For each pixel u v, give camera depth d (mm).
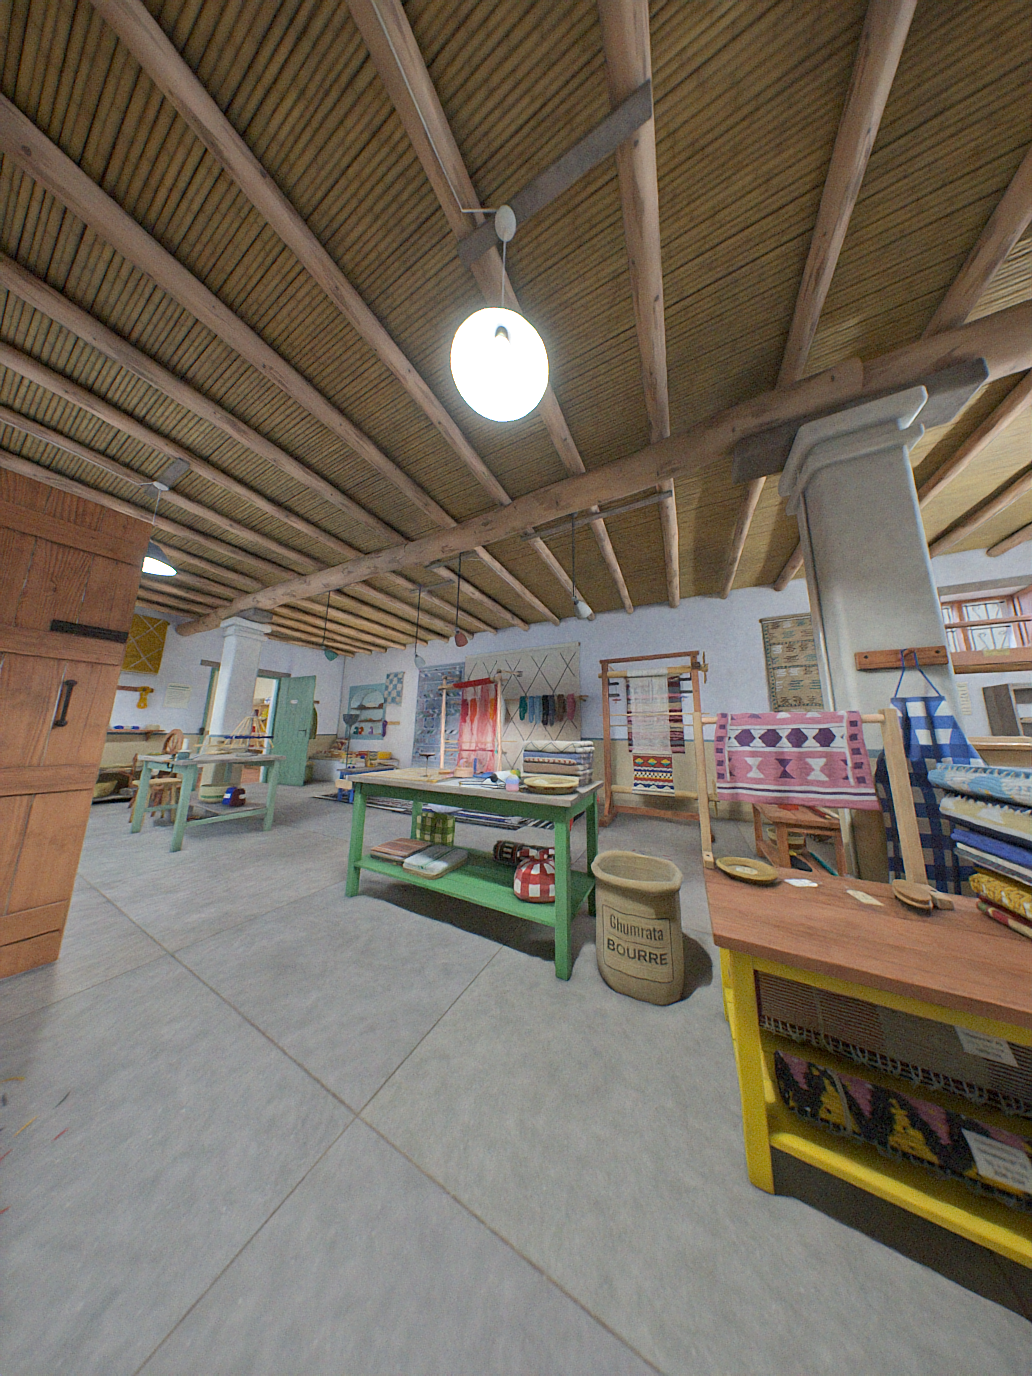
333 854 2519
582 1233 616
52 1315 518
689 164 1037
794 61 877
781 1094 745
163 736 4812
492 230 1083
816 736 1103
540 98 931
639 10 767
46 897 1292
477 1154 731
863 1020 812
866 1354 498
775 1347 503
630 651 4507
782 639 3704
